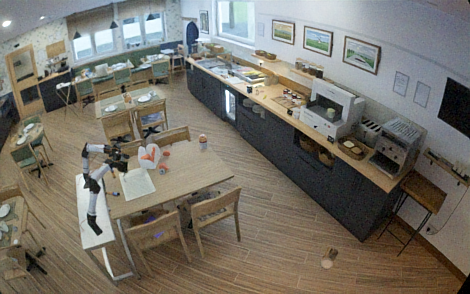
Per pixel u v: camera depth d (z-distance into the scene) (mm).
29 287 1668
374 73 2342
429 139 1911
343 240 2438
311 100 2827
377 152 2192
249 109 3825
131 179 2320
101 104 3903
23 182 3224
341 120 2499
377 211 2043
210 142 4196
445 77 1557
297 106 3229
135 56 6671
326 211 2836
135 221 2227
